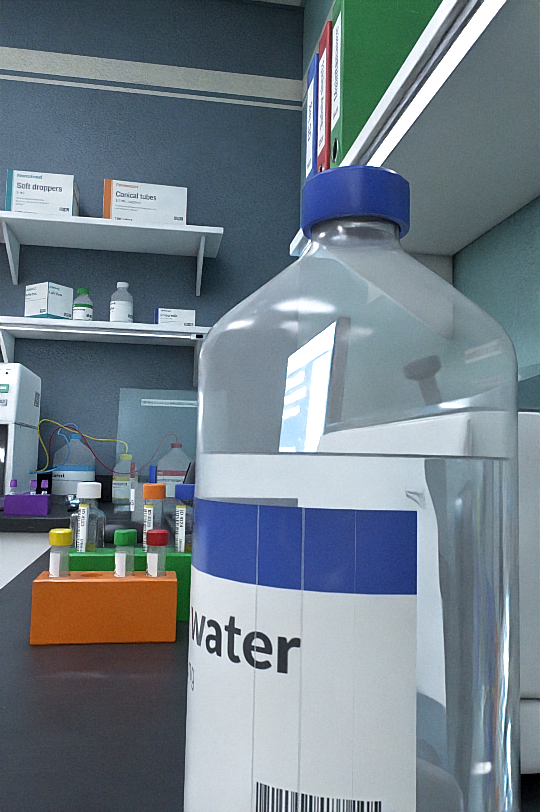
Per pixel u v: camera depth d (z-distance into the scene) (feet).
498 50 1.930
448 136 2.441
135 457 7.688
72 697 1.383
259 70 8.272
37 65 7.844
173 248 7.678
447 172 2.741
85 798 0.974
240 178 8.131
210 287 7.973
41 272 7.676
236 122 8.176
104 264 7.796
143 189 7.187
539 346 2.930
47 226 7.039
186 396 7.832
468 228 3.380
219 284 7.993
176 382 7.826
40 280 7.668
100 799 0.972
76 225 6.989
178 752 1.134
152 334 6.980
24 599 2.319
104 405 7.677
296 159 8.262
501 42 1.894
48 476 7.465
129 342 7.697
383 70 3.142
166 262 7.912
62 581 1.781
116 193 7.123
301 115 8.315
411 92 2.106
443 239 3.553
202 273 7.970
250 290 8.047
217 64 8.193
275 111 8.265
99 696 1.392
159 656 1.684
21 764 1.077
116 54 8.003
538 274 2.957
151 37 8.087
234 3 8.286
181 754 1.127
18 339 7.581
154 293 7.863
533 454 1.054
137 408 7.733
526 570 1.038
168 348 7.841
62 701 1.359
